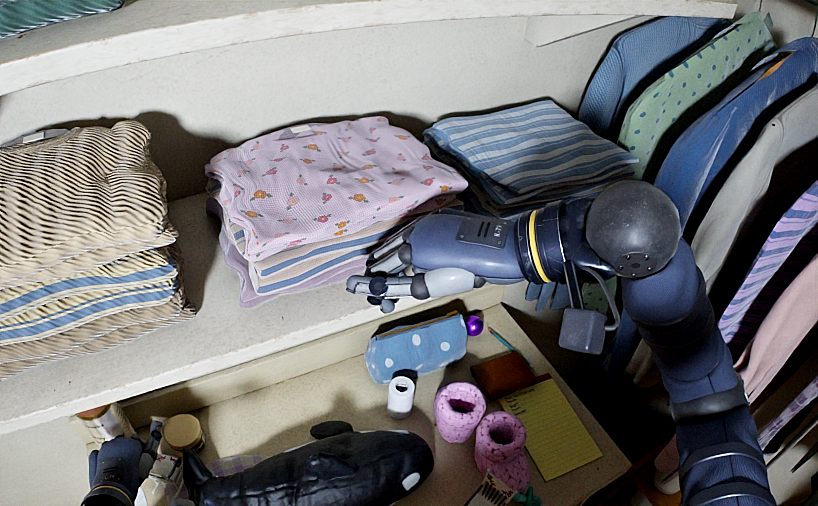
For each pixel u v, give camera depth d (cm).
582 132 70.2
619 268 36.3
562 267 38.1
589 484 84.1
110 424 69.1
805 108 58.8
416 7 34.3
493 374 98.7
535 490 83.2
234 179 51.5
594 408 166.8
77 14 28.4
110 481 56.7
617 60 77.2
